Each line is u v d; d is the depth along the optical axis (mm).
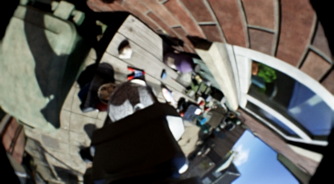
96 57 969
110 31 916
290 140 393
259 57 218
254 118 917
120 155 61
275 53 119
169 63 502
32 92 134
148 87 169
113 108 136
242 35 162
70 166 1261
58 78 212
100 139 77
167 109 95
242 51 267
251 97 560
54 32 135
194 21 240
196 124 1220
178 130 102
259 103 520
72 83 529
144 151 60
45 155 753
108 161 57
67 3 120
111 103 136
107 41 956
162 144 62
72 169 1319
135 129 81
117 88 136
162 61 558
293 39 51
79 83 965
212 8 149
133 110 136
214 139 5713
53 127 240
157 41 481
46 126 204
